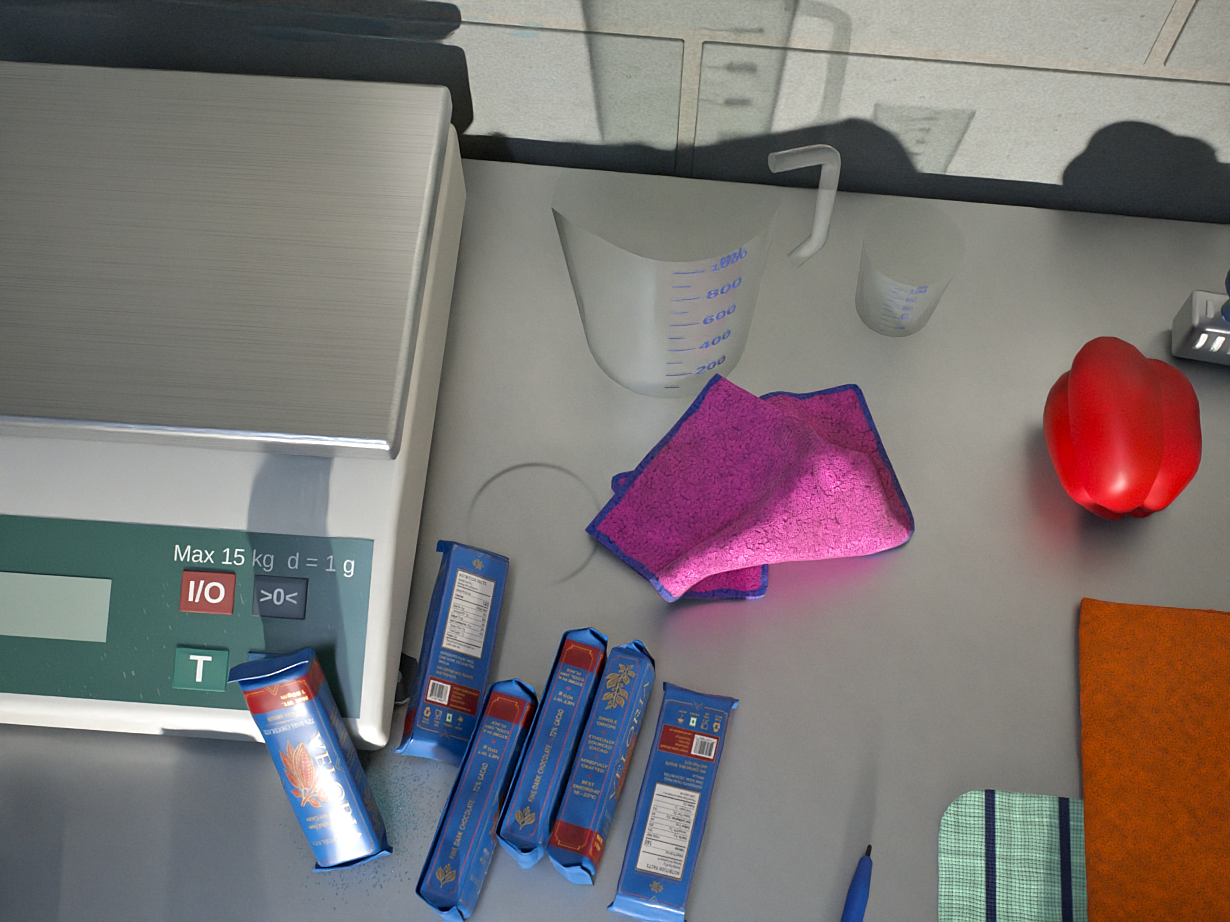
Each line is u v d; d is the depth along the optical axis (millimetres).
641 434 791
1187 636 728
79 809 702
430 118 744
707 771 684
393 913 679
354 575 677
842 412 791
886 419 794
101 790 706
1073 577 752
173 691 676
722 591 745
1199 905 668
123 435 671
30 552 684
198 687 674
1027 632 739
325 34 818
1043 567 755
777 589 750
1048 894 679
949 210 856
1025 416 794
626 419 795
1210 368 807
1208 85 777
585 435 791
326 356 682
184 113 747
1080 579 751
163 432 667
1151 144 825
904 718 719
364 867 689
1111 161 842
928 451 785
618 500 757
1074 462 736
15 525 685
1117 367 723
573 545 762
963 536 763
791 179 892
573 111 855
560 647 702
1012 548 759
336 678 674
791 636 739
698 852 670
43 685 678
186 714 676
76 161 734
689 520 754
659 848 670
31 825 698
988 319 822
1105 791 692
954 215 854
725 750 713
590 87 834
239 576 679
